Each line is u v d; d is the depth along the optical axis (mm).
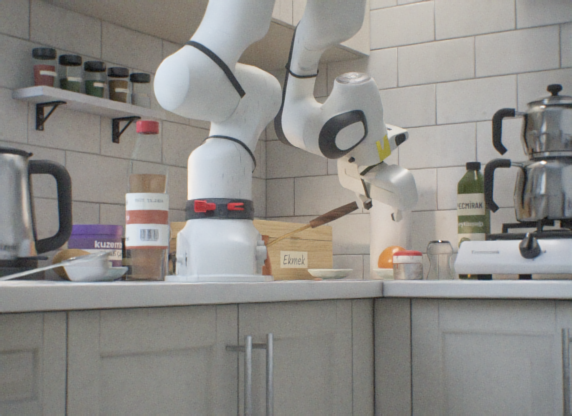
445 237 2340
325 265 2255
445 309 1794
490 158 2289
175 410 1372
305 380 1664
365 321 1850
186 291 1337
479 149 2305
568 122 1880
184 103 1629
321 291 1639
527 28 2260
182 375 1390
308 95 1928
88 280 1401
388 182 1926
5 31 1888
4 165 1540
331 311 1744
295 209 2573
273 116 1767
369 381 1854
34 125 1942
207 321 1440
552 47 2223
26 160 1585
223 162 1661
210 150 1670
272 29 2192
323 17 1763
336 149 1843
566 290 1636
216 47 1640
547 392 1691
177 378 1379
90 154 2072
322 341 1728
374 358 1874
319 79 2554
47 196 1964
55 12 2001
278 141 2613
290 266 2128
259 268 1720
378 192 1988
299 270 2159
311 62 1892
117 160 2140
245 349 1453
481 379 1751
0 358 1124
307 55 1871
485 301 1754
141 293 1260
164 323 1358
